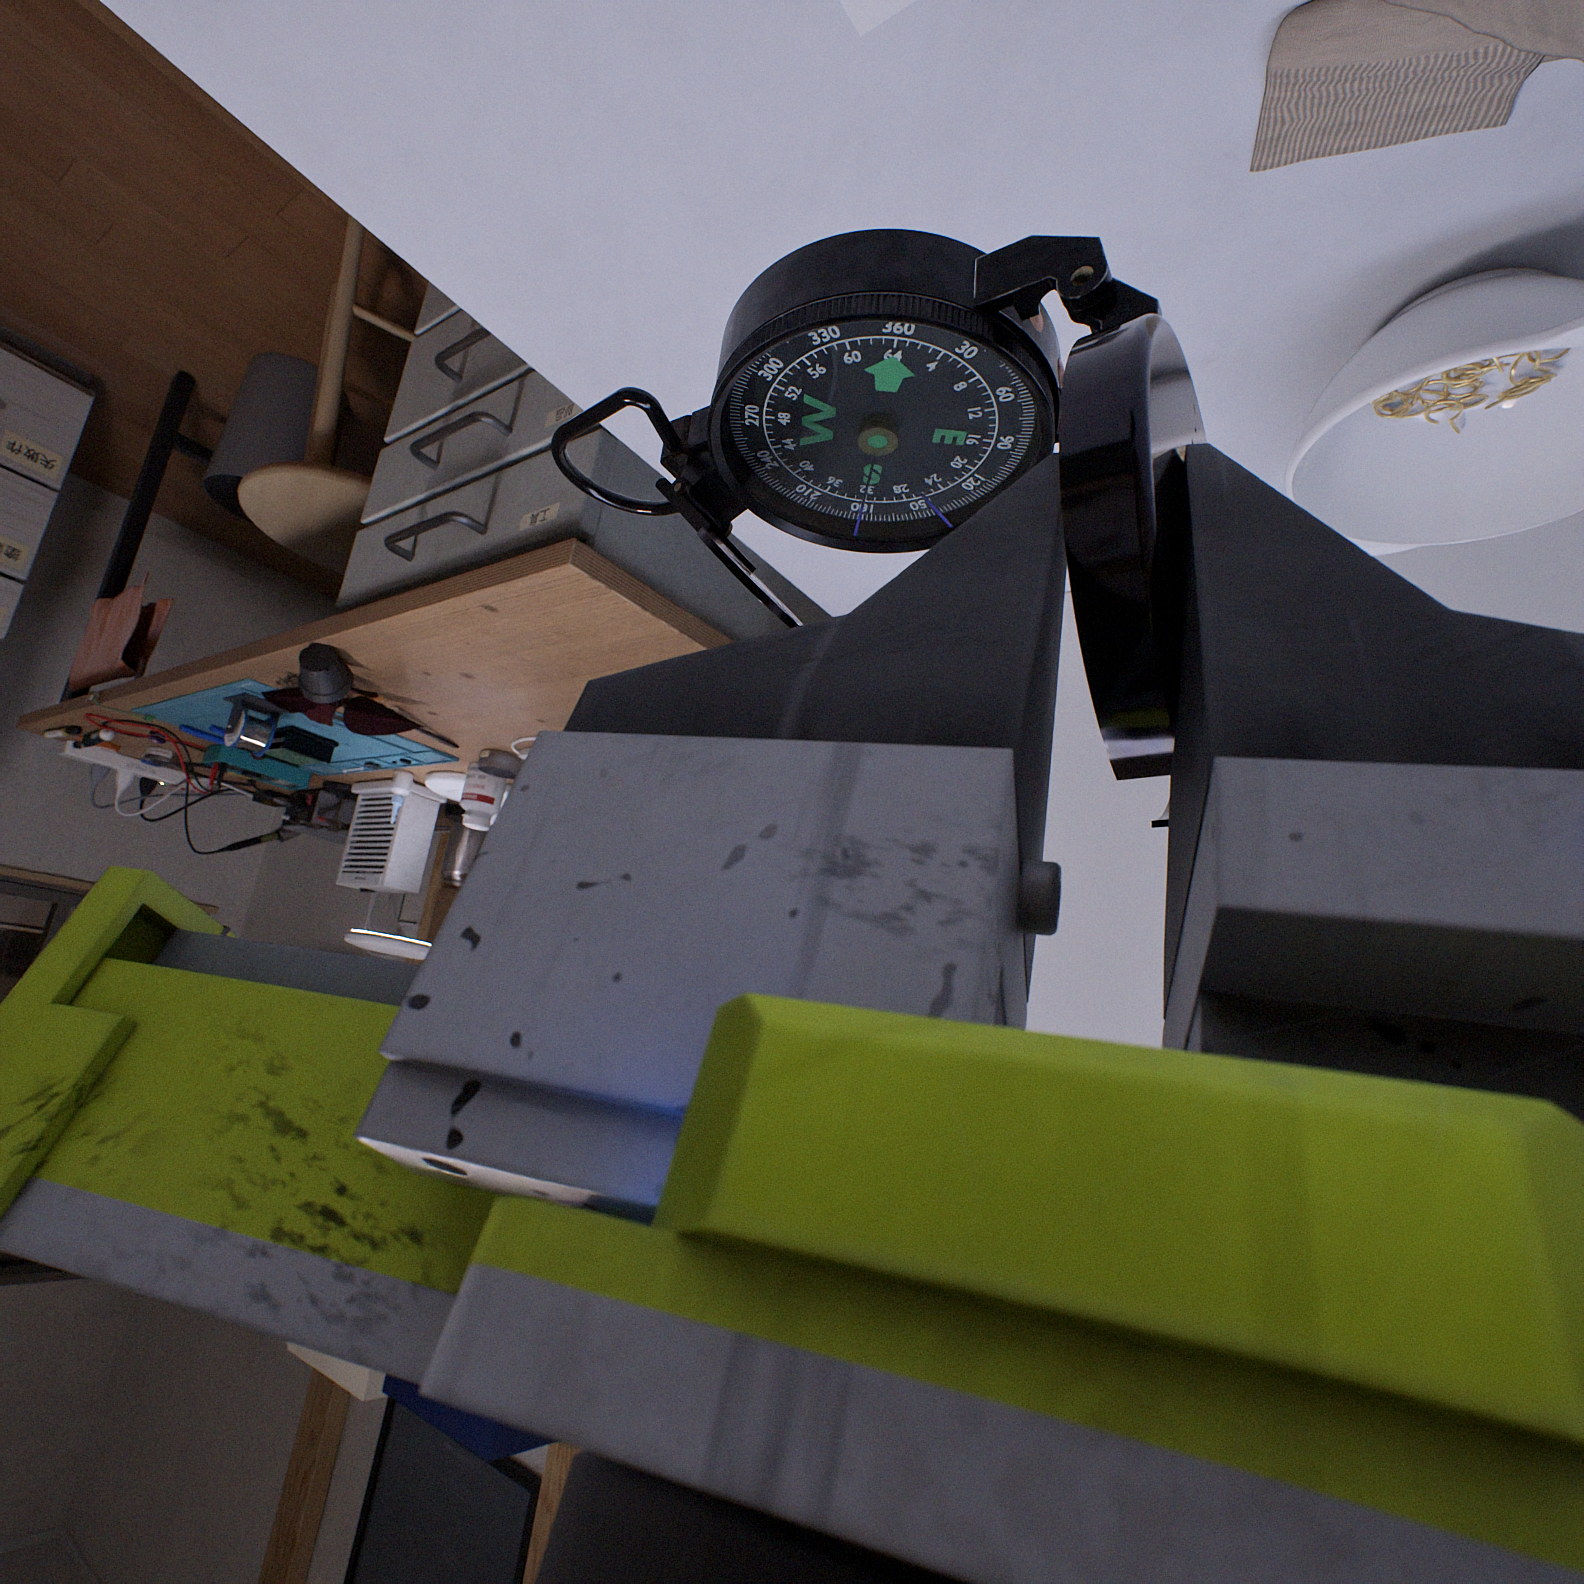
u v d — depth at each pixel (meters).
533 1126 0.057
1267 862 0.054
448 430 0.867
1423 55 0.304
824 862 0.062
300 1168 0.069
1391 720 0.061
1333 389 0.399
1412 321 0.380
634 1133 0.055
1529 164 0.348
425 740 1.285
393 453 1.011
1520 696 0.060
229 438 1.679
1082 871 0.626
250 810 2.611
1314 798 0.056
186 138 1.309
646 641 0.832
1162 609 0.089
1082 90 0.344
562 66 0.366
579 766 0.073
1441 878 0.051
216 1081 0.076
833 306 0.126
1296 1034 0.058
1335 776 0.057
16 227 1.533
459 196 0.433
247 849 2.601
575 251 0.453
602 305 0.485
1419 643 0.066
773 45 0.346
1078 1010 0.601
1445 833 0.053
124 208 1.452
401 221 0.452
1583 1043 0.054
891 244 0.128
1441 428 0.452
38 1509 2.210
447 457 0.927
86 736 1.577
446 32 0.361
